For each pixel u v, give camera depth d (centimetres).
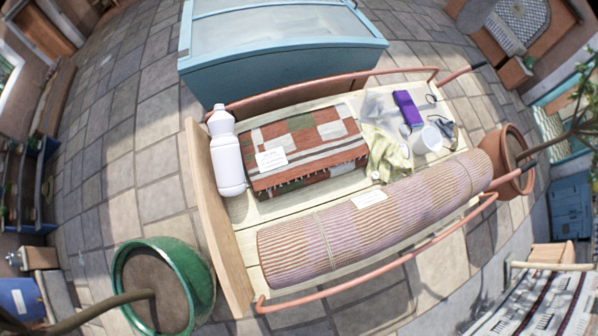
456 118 124.2
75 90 140.5
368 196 46.3
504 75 131.2
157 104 125.7
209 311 68.6
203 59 47.5
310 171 54.2
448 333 87.6
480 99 130.9
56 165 116.1
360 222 41.7
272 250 40.4
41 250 70.0
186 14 53.4
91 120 126.1
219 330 92.7
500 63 134.7
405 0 165.6
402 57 136.2
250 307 97.1
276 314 96.3
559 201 81.5
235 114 80.4
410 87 68.3
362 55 65.1
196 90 57.2
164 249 62.8
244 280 48.5
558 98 96.4
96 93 134.6
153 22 156.9
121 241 102.9
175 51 139.4
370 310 96.2
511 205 108.1
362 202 44.8
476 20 16.9
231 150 49.9
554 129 135.2
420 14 158.5
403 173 59.8
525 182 70.5
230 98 68.7
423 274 100.1
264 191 54.4
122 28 164.0
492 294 91.5
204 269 74.9
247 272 53.9
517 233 101.9
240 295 41.4
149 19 160.4
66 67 123.0
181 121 122.1
